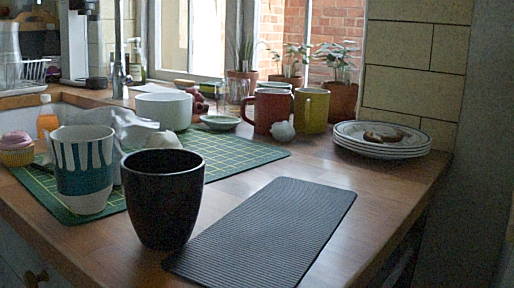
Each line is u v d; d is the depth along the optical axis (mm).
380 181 608
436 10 735
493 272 711
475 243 760
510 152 689
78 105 1340
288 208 506
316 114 873
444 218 802
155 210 369
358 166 678
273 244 418
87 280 365
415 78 793
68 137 493
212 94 1281
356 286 371
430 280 842
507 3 646
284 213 491
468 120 737
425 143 684
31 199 512
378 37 831
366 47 854
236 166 659
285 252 402
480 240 752
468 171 752
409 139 765
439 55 749
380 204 524
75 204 459
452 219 790
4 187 546
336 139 753
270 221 470
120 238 427
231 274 363
